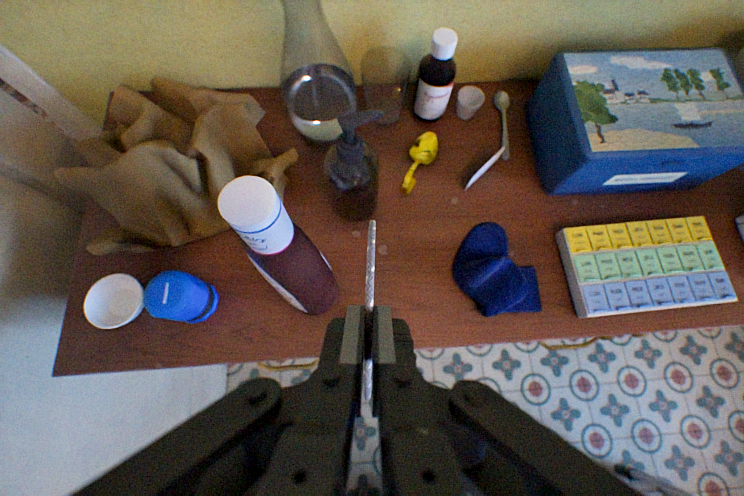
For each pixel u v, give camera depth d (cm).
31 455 52.2
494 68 54.5
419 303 44.3
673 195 50.7
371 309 12.1
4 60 46.1
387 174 49.8
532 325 44.0
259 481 7.9
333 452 6.0
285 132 51.3
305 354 41.8
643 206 49.9
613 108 42.3
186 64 49.6
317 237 46.5
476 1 43.6
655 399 125.6
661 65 44.8
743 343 133.2
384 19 45.1
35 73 48.9
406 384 8.4
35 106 152.6
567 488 6.1
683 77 44.3
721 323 45.1
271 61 50.2
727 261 47.8
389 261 45.9
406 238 47.0
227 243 45.7
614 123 41.6
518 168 51.0
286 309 43.4
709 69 44.9
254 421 7.3
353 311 12.0
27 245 53.5
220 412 7.4
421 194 49.1
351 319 11.5
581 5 45.1
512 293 42.5
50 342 56.4
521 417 7.6
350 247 46.2
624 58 44.9
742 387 128.2
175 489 6.0
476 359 127.3
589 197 50.0
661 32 50.1
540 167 50.3
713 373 129.3
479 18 45.9
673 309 45.4
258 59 49.7
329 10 43.4
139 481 5.9
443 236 47.3
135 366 40.7
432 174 50.1
